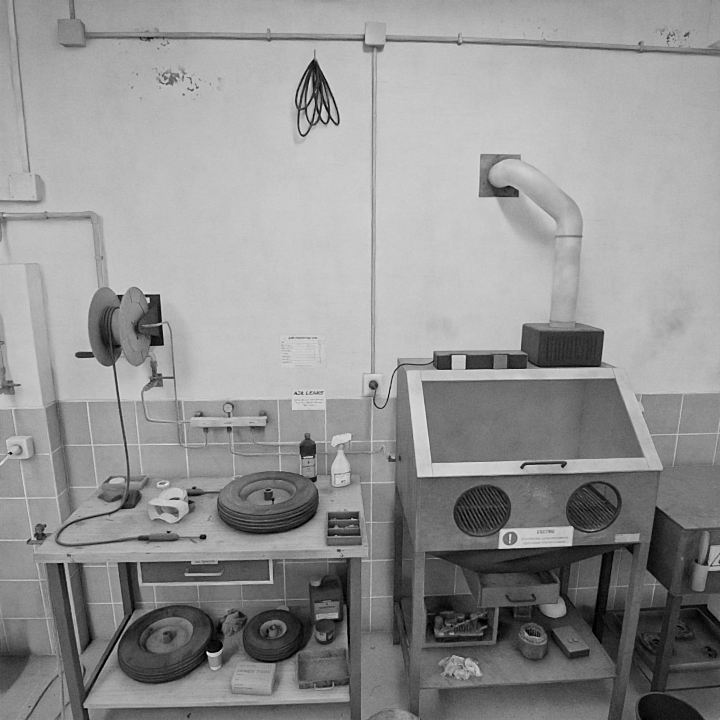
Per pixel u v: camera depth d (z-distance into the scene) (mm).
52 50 1853
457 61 1934
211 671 1951
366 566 2358
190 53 1881
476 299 2131
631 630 1794
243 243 2036
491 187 2035
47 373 2067
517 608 2176
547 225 2081
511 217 2068
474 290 2122
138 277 2042
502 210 2060
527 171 1825
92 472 2196
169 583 1698
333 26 1887
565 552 1778
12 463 2066
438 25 1904
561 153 2024
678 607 1748
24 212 1967
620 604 2477
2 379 1961
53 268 2017
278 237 2038
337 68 1918
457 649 2002
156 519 1841
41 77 1870
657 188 2072
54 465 2096
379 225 2048
